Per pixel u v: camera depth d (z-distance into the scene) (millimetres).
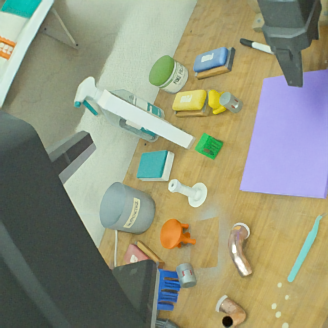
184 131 765
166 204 772
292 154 545
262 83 664
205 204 679
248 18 764
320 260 455
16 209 52
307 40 328
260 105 636
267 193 573
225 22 831
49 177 65
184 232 698
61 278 57
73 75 842
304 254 474
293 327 445
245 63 722
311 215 494
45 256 55
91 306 62
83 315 58
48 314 51
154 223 783
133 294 121
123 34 899
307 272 465
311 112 539
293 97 579
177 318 629
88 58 856
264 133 607
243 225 566
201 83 822
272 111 608
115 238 887
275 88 619
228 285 568
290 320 454
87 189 922
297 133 550
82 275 63
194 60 879
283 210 537
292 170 536
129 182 923
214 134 726
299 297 459
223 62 743
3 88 552
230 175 653
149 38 947
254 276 535
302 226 500
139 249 750
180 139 751
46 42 781
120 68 915
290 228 516
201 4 957
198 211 688
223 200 646
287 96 590
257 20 701
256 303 512
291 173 535
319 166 498
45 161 65
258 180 584
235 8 818
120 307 72
